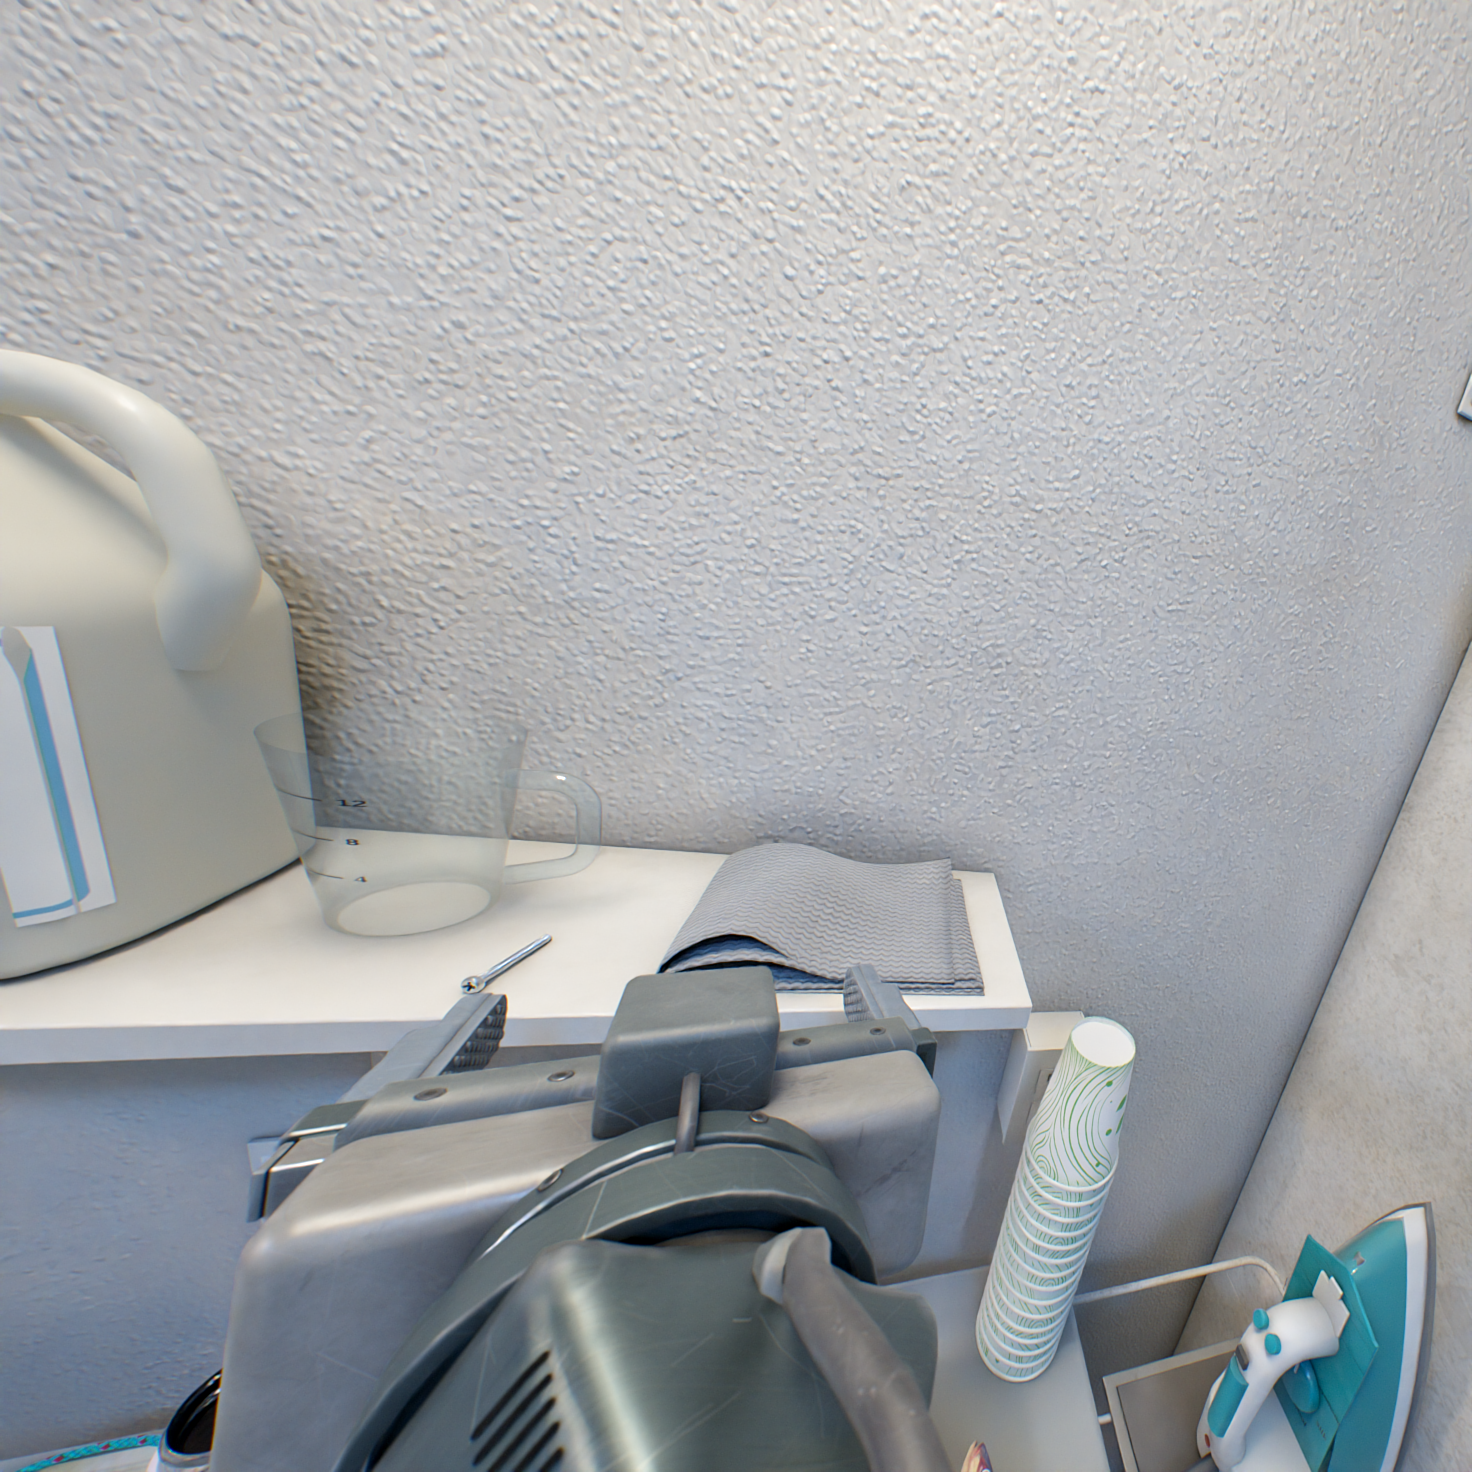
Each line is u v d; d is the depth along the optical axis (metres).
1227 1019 0.664
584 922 0.324
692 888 0.376
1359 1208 0.615
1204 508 0.455
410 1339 0.080
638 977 0.141
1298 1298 0.472
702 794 0.408
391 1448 0.071
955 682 0.438
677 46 0.290
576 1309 0.071
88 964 0.233
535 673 0.355
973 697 0.447
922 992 0.336
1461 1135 0.528
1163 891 0.571
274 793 0.290
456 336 0.298
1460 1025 0.543
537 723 0.364
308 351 0.284
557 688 0.361
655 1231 0.093
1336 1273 0.436
